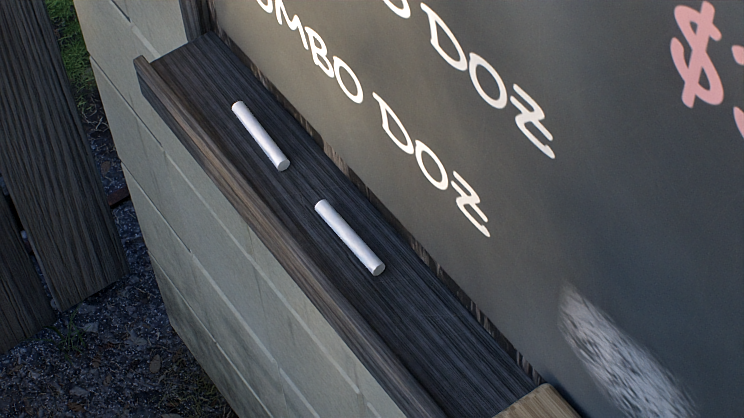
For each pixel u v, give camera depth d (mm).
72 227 1969
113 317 2143
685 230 614
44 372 2085
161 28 1287
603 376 774
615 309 718
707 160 569
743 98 523
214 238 1542
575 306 760
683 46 542
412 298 924
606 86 612
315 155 1008
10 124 1759
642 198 634
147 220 1849
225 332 1762
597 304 734
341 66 887
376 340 890
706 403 678
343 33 855
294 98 1002
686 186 594
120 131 1707
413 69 790
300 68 958
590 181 671
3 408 2047
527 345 851
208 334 1880
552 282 771
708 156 566
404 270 938
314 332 1361
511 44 671
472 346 897
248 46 1034
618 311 716
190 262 1732
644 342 707
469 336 902
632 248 667
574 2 599
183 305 1937
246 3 988
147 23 1324
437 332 905
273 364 1609
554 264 757
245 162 1008
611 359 753
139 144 1643
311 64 934
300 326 1400
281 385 1647
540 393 828
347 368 1321
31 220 1905
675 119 575
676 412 713
